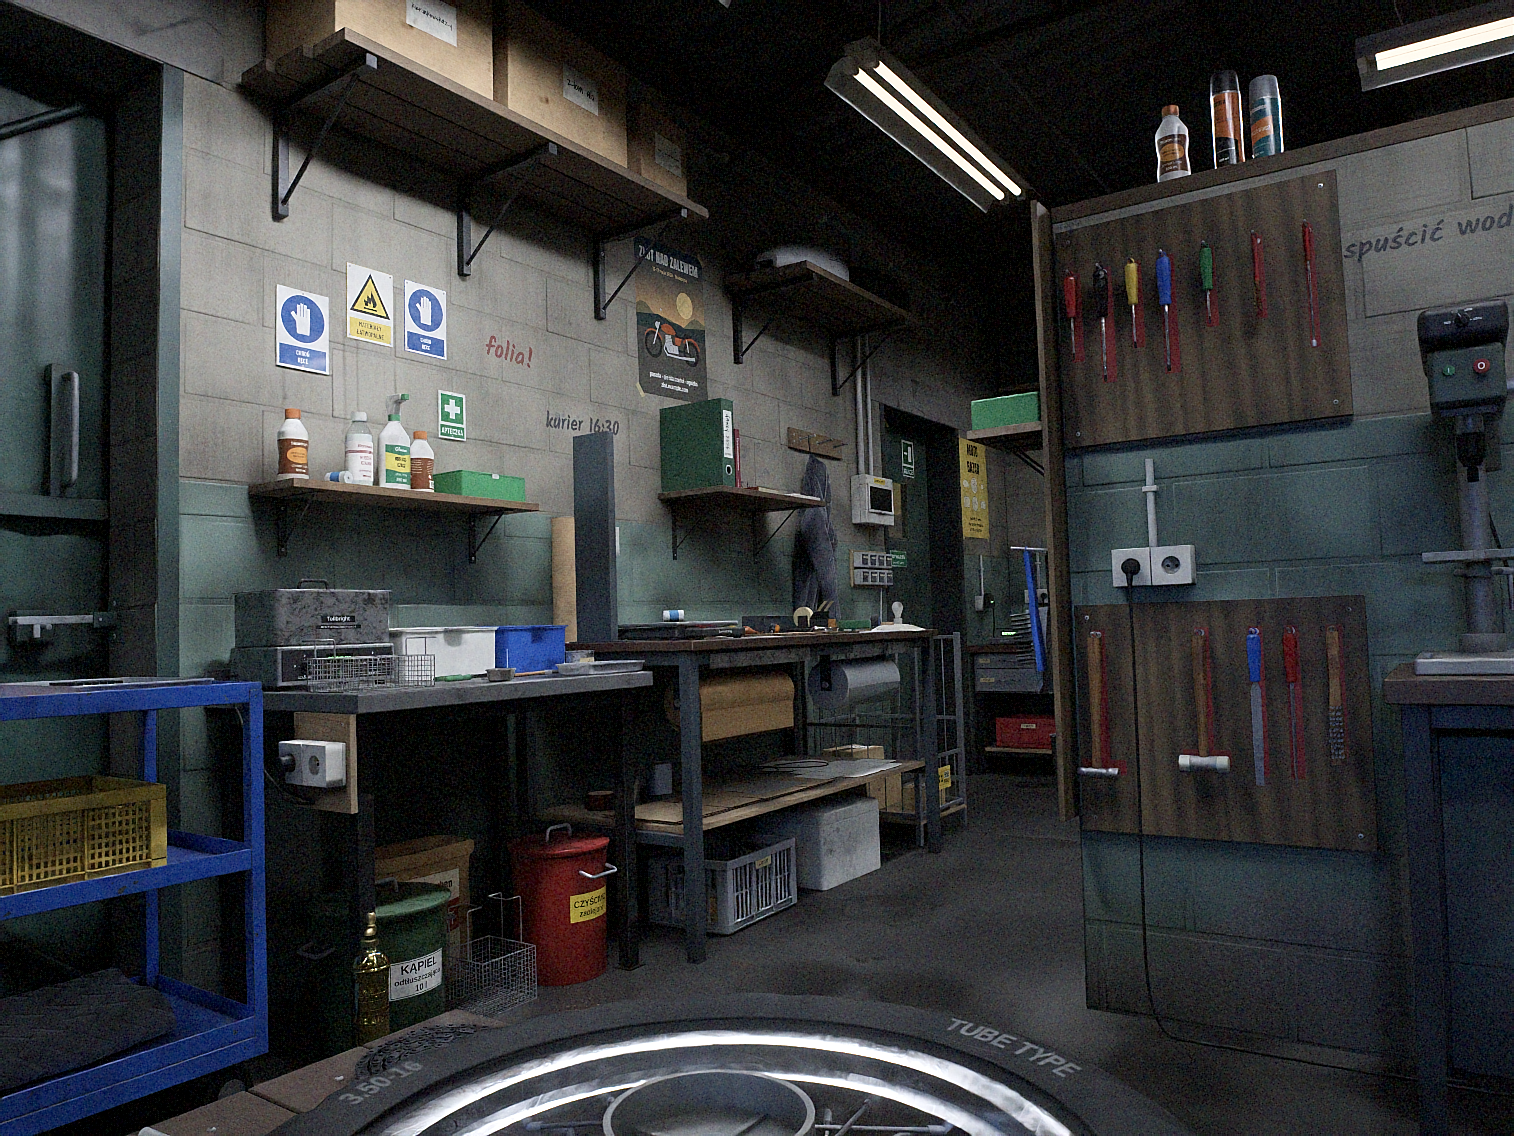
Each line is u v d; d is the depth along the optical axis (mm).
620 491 3737
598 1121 675
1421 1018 1608
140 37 2411
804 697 4585
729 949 2964
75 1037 1832
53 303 2503
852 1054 746
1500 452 1886
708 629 3091
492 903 3153
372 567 2874
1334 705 2098
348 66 2505
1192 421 2304
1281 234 2209
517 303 3376
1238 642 2239
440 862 2736
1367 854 2106
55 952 2425
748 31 4120
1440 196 2060
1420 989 1610
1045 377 2414
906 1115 702
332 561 2774
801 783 3591
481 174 3124
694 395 4124
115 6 2366
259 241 2645
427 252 3086
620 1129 592
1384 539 2103
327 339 2788
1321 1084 1973
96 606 2555
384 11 2535
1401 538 2086
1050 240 2504
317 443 2754
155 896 2253
